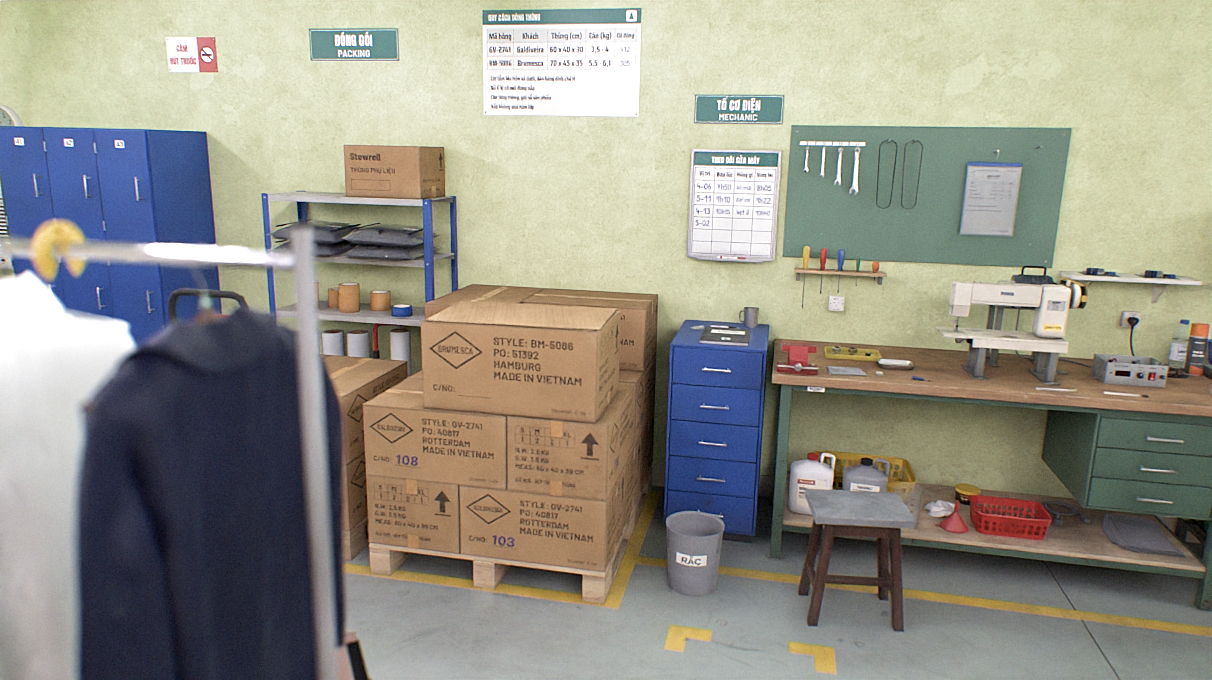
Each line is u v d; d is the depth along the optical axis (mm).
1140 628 3165
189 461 1118
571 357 3066
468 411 3204
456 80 4171
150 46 4488
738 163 3950
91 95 4626
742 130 3929
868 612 3226
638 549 3691
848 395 4087
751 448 3648
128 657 1034
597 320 3208
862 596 3341
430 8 4122
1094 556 3355
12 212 4356
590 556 3204
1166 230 3643
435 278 4421
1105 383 3388
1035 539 3474
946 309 3904
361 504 3592
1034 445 3950
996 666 2905
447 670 2816
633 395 3592
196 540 1116
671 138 4007
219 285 4702
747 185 3963
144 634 1049
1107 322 3770
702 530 3462
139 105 4577
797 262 4004
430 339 3173
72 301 4395
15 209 4348
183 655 1112
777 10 3787
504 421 3161
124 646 1028
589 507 3160
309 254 1132
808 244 3961
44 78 4666
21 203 4333
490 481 3228
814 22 3765
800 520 3605
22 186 4309
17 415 1256
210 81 4457
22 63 4675
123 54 4532
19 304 1259
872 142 3806
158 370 1069
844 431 4128
